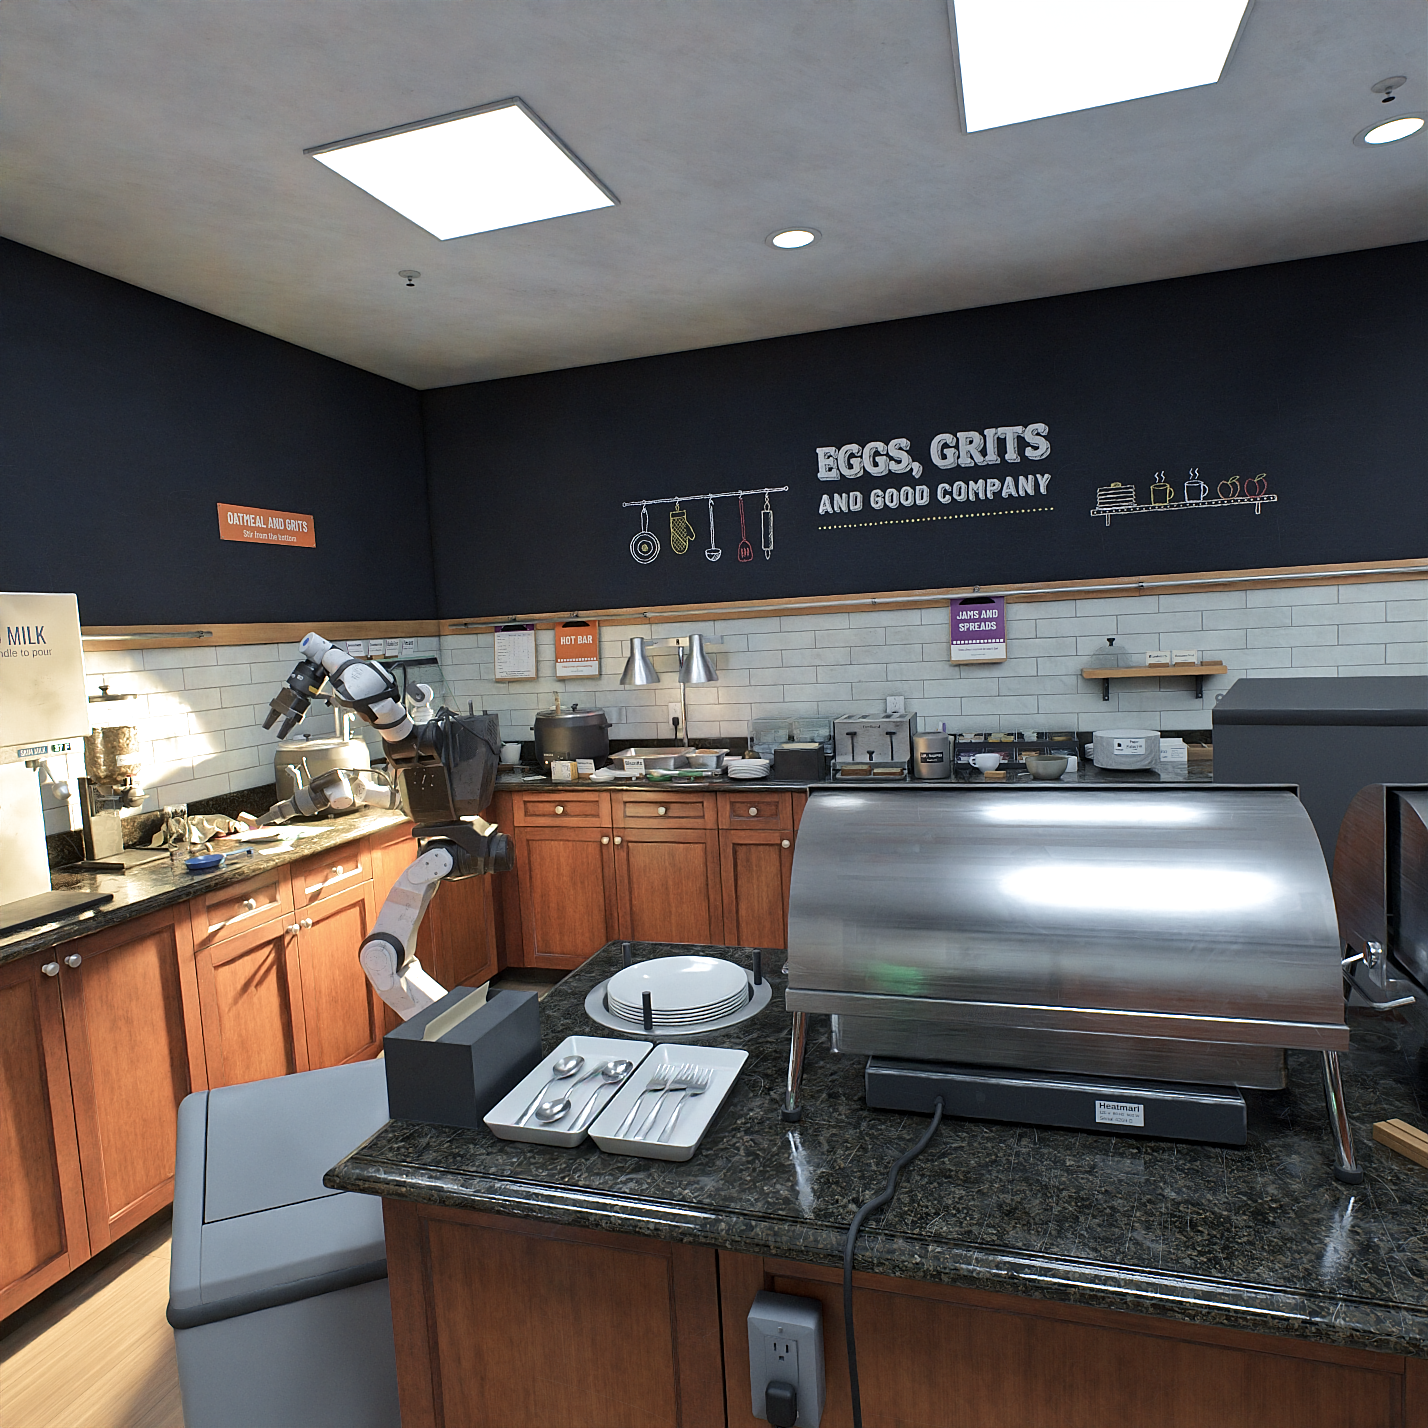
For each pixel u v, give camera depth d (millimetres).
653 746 4495
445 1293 1188
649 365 4335
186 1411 1336
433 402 4689
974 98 2287
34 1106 2171
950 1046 1171
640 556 4441
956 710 4069
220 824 3206
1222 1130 1064
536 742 4246
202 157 2385
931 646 4073
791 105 2294
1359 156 2727
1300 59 2216
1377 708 1933
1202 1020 1035
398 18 1896
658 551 4411
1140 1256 902
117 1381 2030
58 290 2925
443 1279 1187
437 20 1908
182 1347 1326
